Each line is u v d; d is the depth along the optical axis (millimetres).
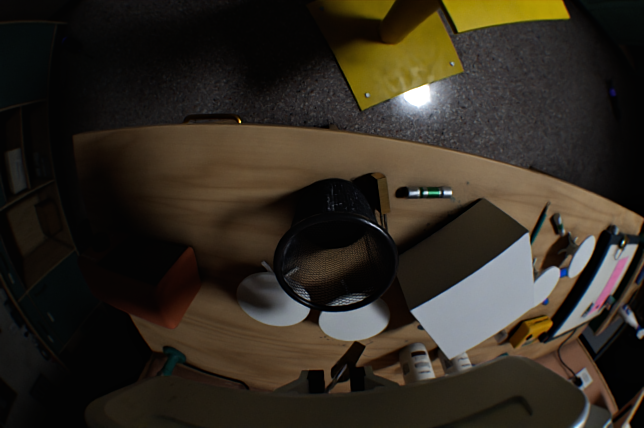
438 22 698
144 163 236
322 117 910
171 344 401
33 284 663
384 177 213
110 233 257
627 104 578
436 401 63
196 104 886
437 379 80
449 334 214
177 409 59
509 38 680
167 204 257
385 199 221
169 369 367
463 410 52
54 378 717
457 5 200
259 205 254
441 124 895
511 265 175
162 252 246
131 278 195
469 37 717
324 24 739
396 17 530
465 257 197
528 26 622
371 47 773
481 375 70
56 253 1014
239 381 437
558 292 321
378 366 389
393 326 333
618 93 581
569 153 872
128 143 225
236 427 56
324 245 269
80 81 771
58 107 816
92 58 707
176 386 78
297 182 242
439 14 690
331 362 381
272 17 736
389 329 336
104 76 786
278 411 70
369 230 243
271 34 769
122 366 1475
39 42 387
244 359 393
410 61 785
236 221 263
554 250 273
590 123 763
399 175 236
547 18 171
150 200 256
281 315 259
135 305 204
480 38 710
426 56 770
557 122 813
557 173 932
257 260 285
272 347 366
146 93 851
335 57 797
